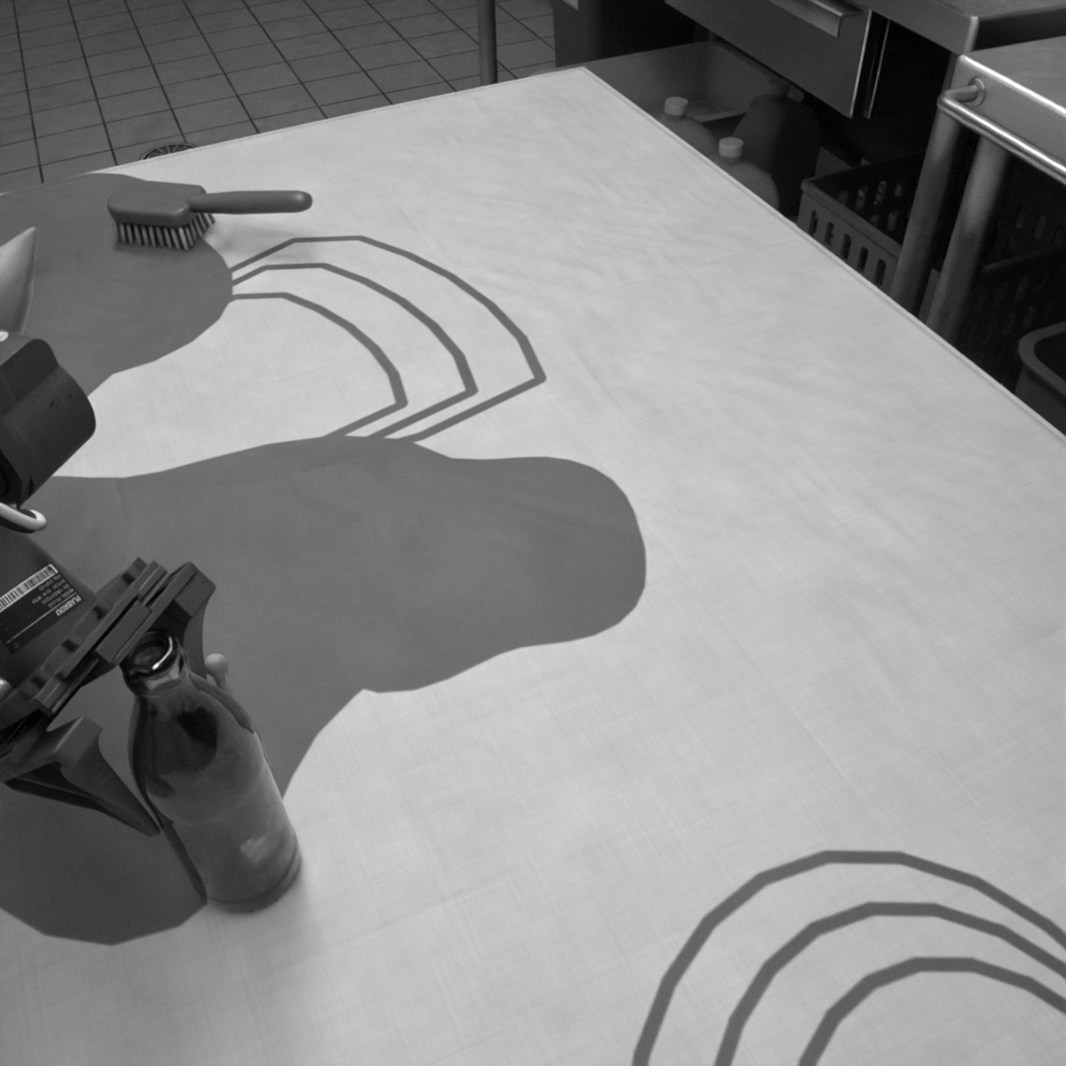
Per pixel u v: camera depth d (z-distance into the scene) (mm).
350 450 820
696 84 2393
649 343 910
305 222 1079
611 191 1107
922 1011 507
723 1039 502
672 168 1142
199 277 1010
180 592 448
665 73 2349
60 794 483
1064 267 1532
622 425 832
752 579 713
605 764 614
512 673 663
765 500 767
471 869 569
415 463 807
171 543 753
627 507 766
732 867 566
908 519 749
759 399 851
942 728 624
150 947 542
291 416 852
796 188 1987
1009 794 590
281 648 682
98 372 904
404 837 584
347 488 789
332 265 1017
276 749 627
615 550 736
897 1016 506
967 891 550
